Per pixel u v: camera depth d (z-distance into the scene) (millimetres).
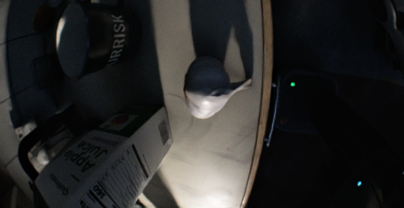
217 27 149
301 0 713
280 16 811
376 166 118
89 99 250
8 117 131
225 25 146
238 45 151
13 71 147
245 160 205
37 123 244
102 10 105
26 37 171
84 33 147
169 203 322
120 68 200
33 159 190
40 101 260
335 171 976
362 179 145
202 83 122
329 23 700
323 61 823
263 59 153
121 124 154
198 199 278
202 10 146
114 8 124
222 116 187
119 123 156
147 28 168
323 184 1207
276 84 259
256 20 136
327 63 817
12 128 142
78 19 122
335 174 942
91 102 251
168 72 183
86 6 87
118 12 128
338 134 463
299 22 784
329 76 650
